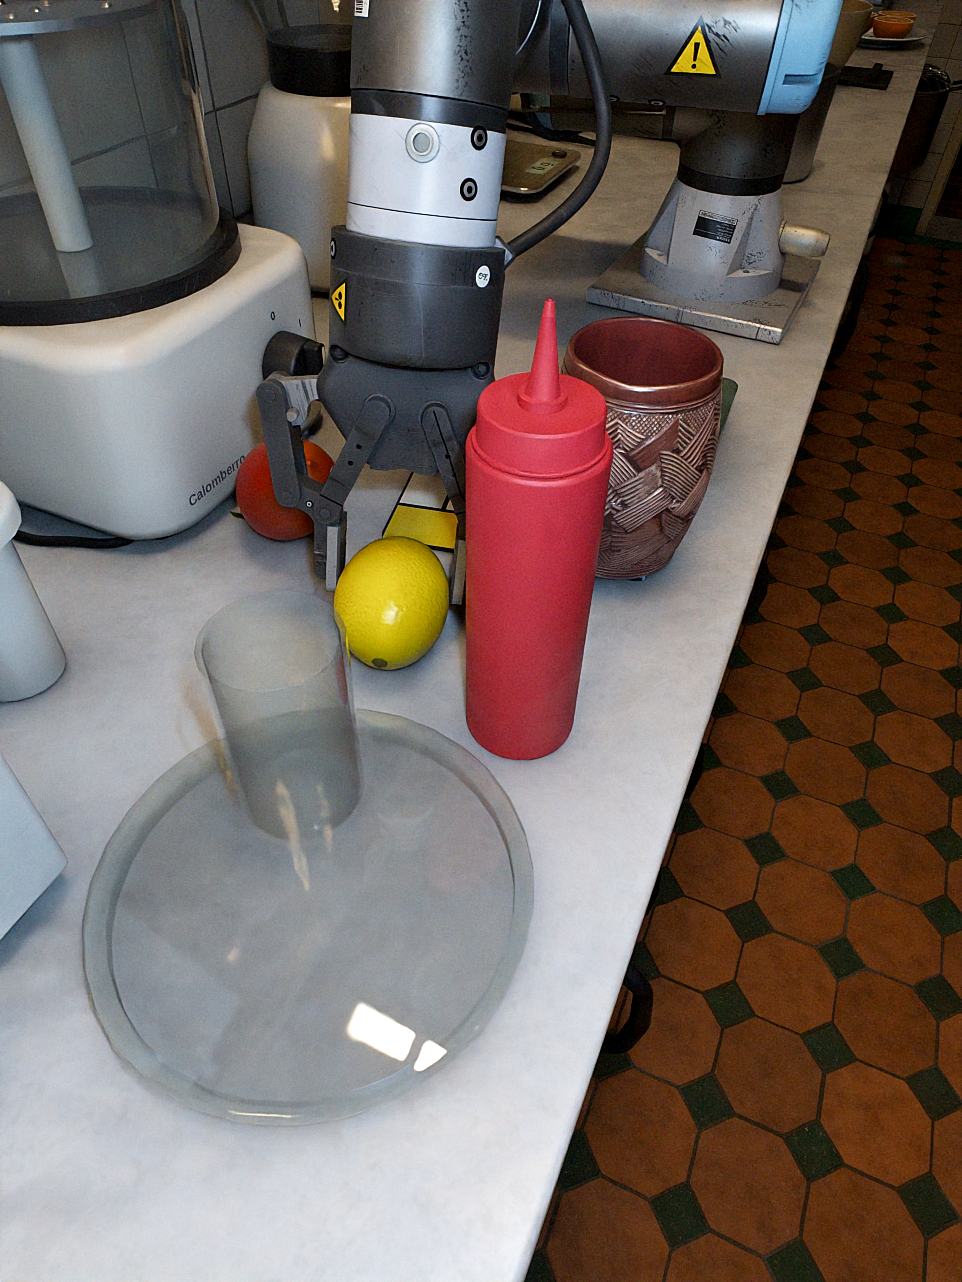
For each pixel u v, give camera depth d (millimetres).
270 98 674
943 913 1308
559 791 378
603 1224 1011
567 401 285
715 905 1309
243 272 476
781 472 566
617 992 316
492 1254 257
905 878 1350
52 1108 283
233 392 484
